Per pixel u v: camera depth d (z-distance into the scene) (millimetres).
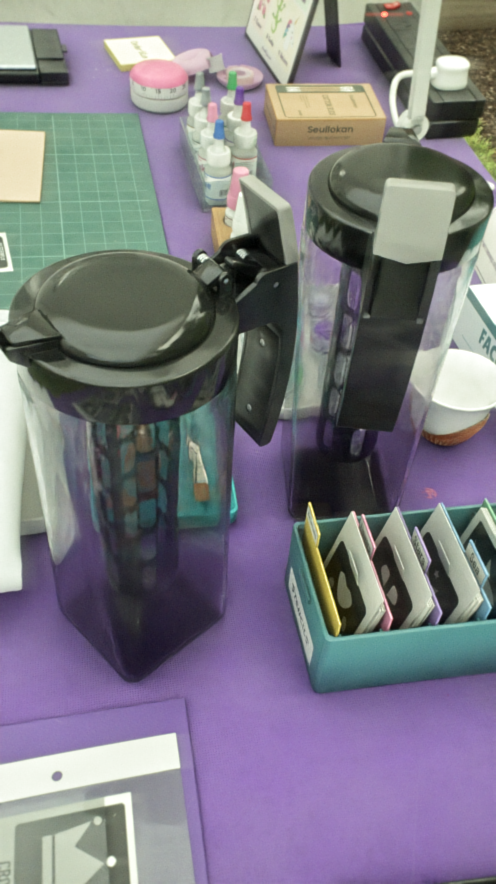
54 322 346
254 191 370
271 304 395
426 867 449
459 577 493
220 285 373
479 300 714
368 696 512
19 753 474
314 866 445
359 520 530
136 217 873
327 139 1008
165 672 515
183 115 1044
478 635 489
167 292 362
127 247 834
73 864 436
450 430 639
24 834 445
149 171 940
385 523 538
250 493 621
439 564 513
